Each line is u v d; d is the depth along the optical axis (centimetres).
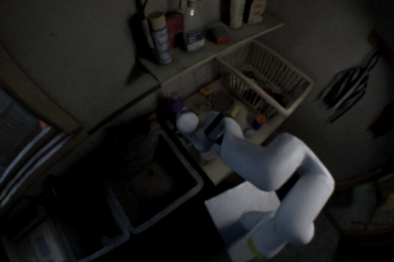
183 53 61.9
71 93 54.1
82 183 88.8
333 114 81.8
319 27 59.1
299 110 108.1
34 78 38.3
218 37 60.6
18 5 17.0
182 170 121.7
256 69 120.1
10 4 13.7
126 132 93.9
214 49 62.2
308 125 107.3
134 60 64.0
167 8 53.7
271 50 93.3
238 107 101.6
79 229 90.7
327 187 24.8
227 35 61.0
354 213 125.7
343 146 84.1
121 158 95.6
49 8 26.8
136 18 49.7
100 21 42.1
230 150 36.6
